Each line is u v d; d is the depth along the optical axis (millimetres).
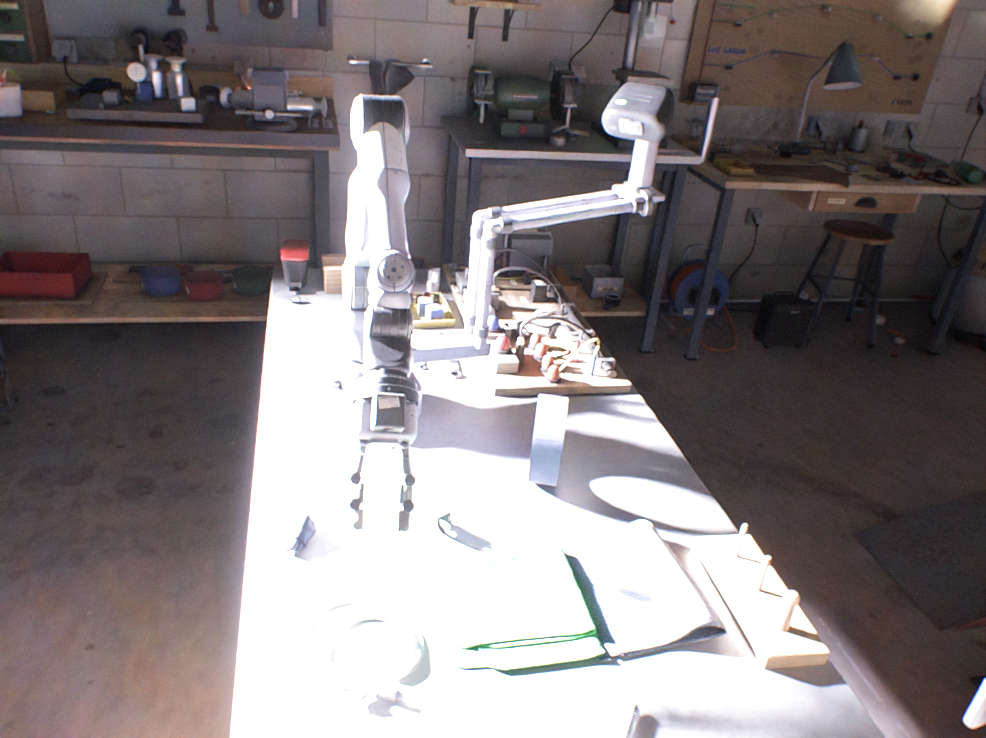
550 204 1169
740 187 2985
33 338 3099
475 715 736
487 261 1141
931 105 3686
